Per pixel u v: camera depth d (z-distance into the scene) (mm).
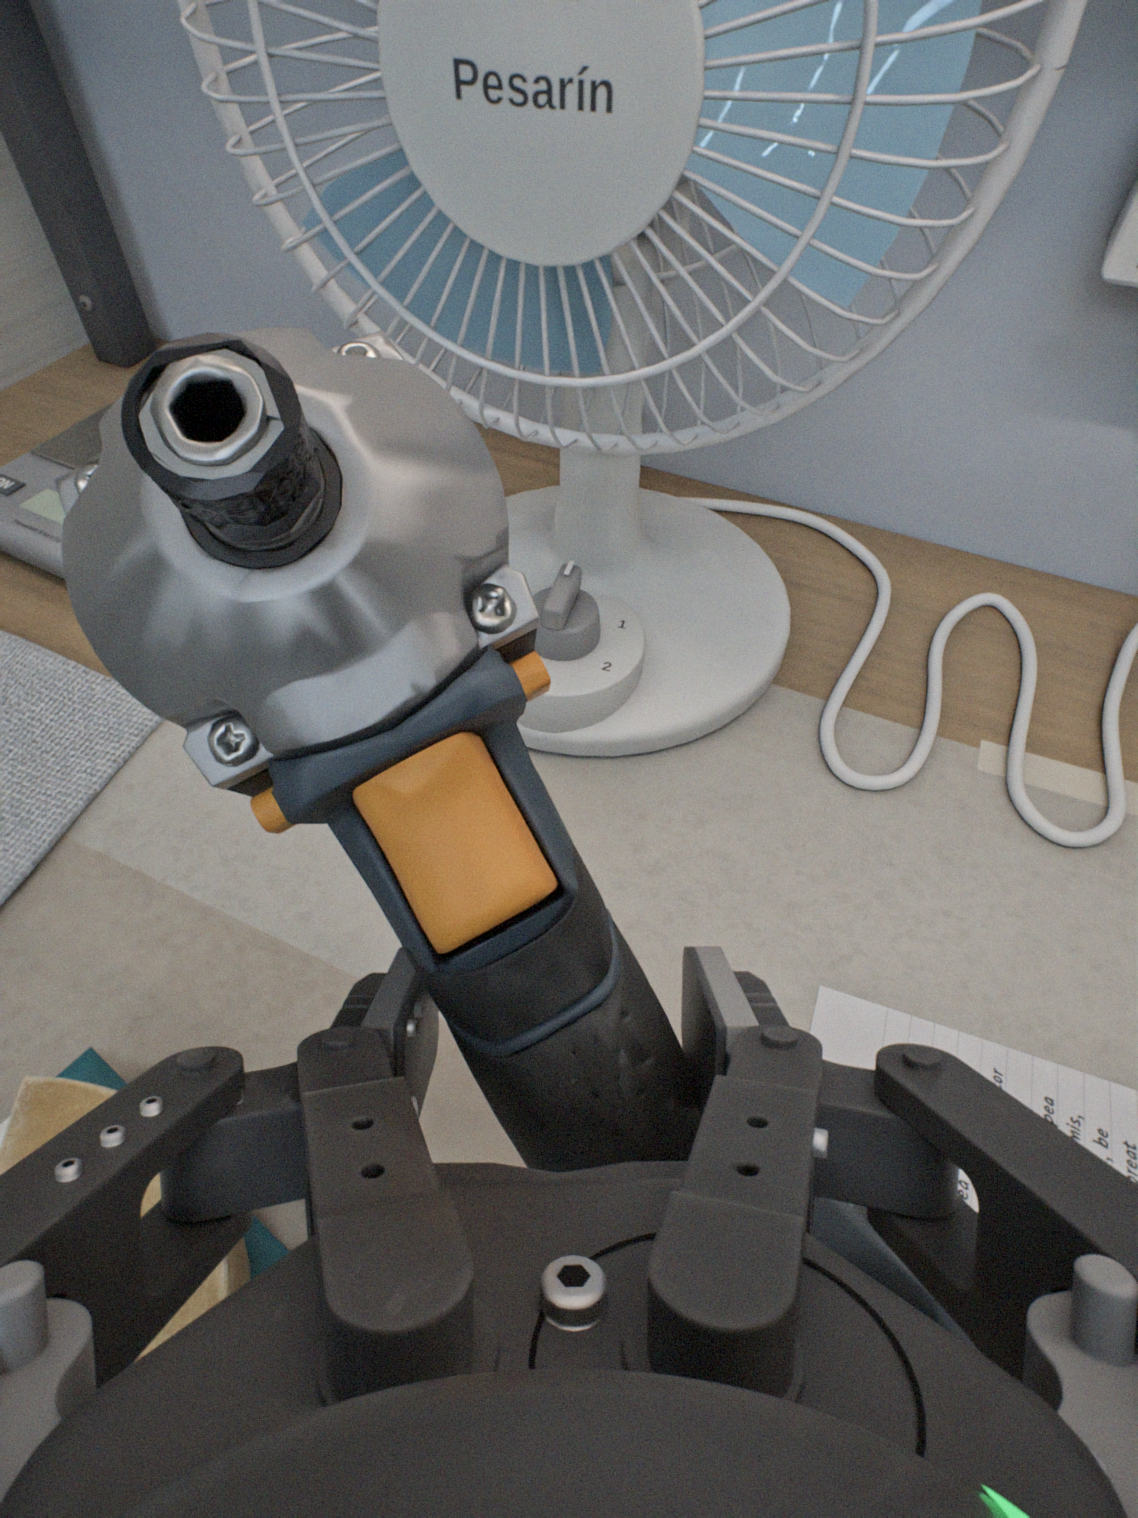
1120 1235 88
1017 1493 64
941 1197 119
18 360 622
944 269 249
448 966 134
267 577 105
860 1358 75
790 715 393
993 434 428
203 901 332
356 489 107
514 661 139
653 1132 147
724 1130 97
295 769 114
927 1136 111
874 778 363
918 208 379
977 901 332
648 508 449
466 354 269
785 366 450
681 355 252
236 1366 74
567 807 360
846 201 216
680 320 245
